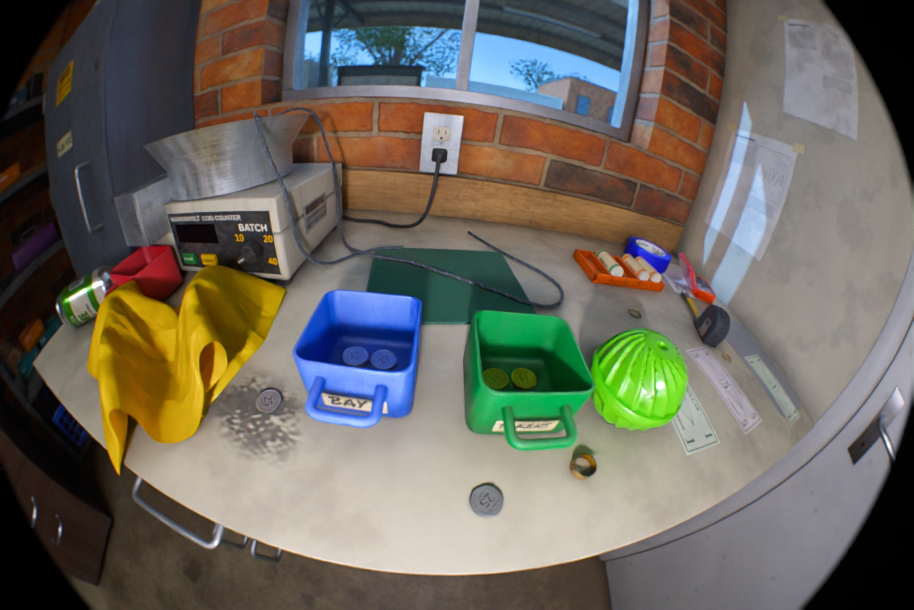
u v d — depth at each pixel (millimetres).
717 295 490
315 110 482
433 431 205
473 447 196
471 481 173
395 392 185
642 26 386
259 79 423
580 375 200
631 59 454
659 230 604
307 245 365
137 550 279
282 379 222
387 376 175
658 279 442
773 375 260
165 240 280
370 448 186
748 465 151
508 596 550
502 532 142
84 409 109
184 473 125
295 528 124
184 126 445
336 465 170
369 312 254
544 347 264
